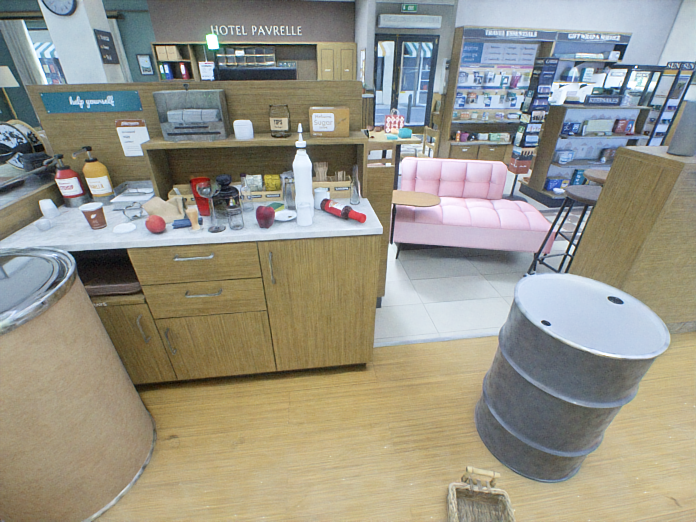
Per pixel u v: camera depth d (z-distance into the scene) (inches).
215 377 68.75
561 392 42.35
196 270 52.16
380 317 87.11
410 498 49.83
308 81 59.31
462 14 186.90
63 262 43.31
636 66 195.84
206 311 56.48
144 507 48.48
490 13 188.30
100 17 127.66
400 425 60.37
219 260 51.77
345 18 282.49
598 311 45.08
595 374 39.13
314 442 57.54
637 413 62.07
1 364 32.81
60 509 43.28
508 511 45.10
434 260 113.36
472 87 206.73
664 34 205.36
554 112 148.49
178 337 58.61
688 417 61.13
